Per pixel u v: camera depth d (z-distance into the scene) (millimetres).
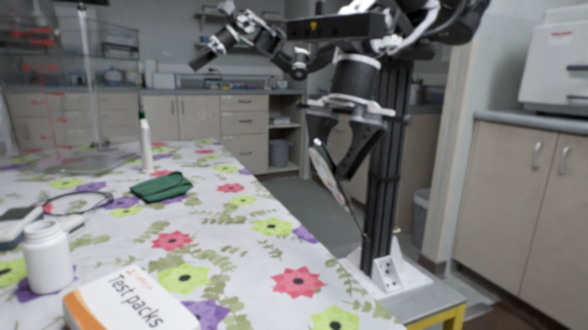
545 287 1338
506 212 1457
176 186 781
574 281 1242
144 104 2571
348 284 449
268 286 441
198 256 509
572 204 1225
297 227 612
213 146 1252
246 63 3382
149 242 547
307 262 499
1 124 1077
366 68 402
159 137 2680
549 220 1301
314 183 3213
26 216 565
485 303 1564
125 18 2853
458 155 1570
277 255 517
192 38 3112
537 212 1339
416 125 2020
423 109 2009
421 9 453
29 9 2579
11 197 722
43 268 406
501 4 1431
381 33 342
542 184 1313
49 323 369
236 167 985
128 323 320
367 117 399
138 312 335
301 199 2800
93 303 346
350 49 406
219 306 402
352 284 449
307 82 3068
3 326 364
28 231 399
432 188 1694
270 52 993
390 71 790
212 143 1304
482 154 1536
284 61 980
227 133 2904
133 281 383
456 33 620
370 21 325
